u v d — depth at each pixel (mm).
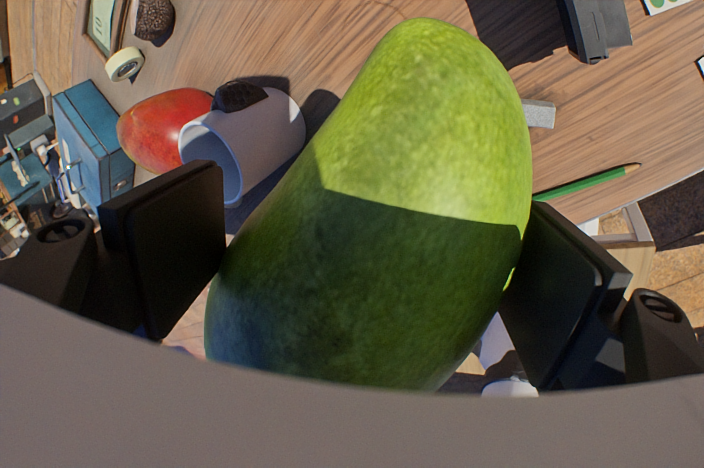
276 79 298
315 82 281
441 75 56
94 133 434
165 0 274
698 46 112
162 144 285
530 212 70
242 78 315
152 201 53
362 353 60
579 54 124
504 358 438
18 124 2248
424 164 55
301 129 307
